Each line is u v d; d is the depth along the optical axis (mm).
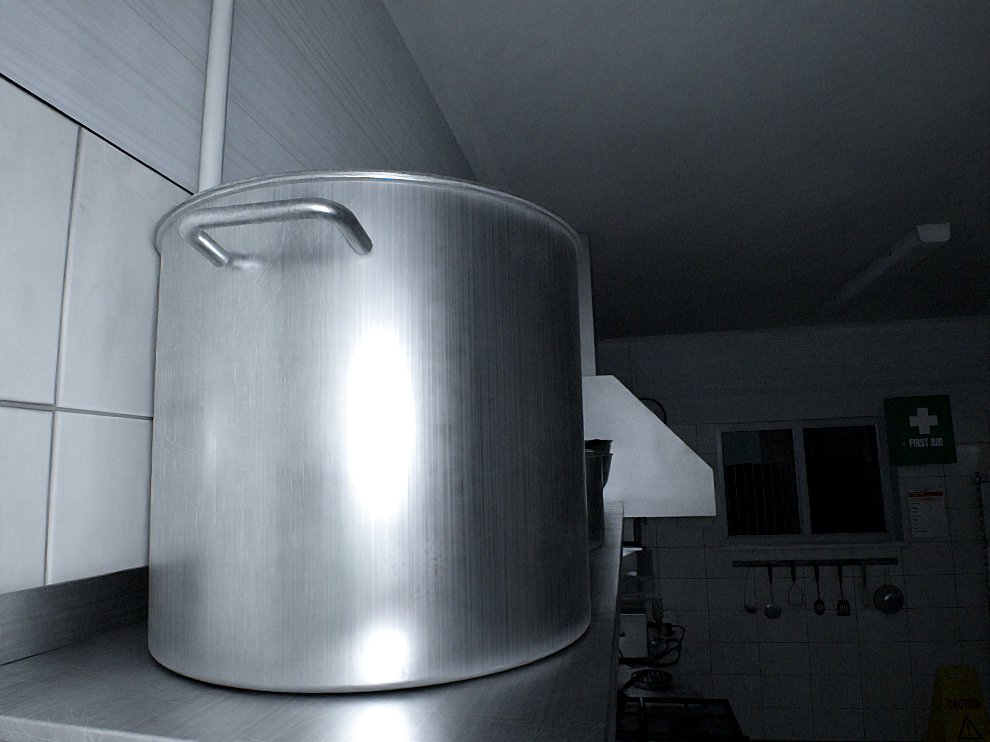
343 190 324
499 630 318
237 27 612
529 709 269
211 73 546
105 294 435
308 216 281
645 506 1791
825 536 3952
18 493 360
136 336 463
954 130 1585
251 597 300
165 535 336
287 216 281
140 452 460
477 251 341
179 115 521
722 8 1145
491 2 1123
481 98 1428
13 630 341
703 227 2260
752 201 2037
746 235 2349
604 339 4264
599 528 792
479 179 1732
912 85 1387
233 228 331
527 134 1593
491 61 1294
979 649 3578
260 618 297
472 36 1214
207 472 318
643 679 2660
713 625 3917
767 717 3774
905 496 3787
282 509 302
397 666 294
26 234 374
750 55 1285
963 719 3306
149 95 486
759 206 2078
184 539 323
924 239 2246
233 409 316
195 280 341
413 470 310
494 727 251
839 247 2500
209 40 554
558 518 360
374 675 292
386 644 295
